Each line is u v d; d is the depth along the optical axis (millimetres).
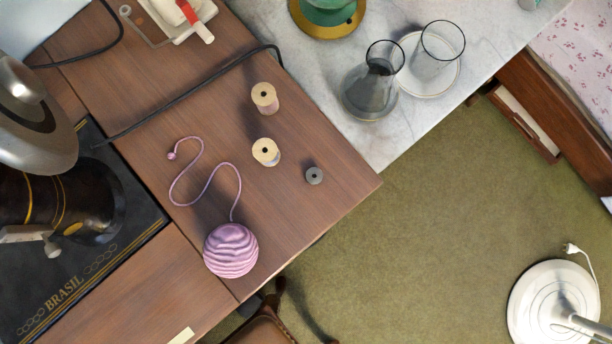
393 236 1164
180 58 445
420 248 1159
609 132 793
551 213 1159
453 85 583
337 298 1149
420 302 1142
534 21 605
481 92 1204
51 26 448
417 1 613
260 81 439
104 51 448
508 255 1149
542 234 1153
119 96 442
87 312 417
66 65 448
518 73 911
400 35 607
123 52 447
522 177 1173
